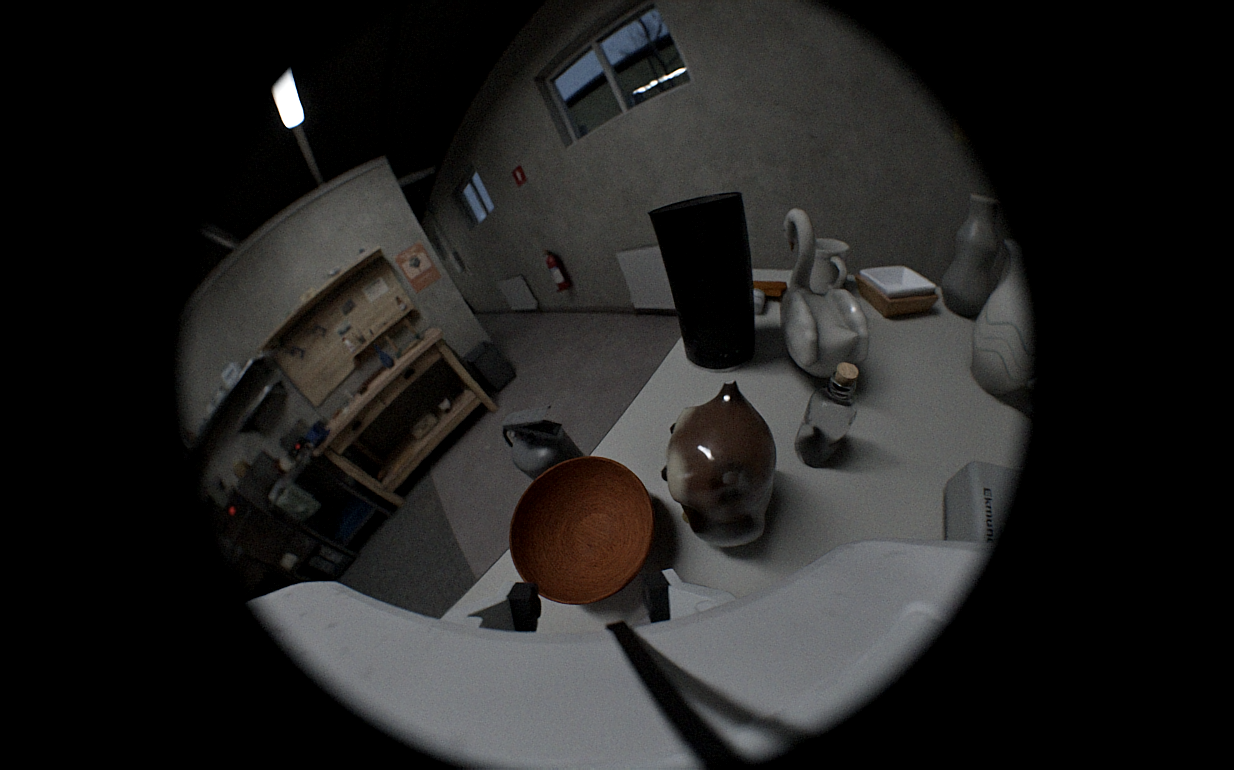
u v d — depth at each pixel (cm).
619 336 225.8
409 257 167.7
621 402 158.1
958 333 12.2
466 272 475.0
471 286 511.9
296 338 102.7
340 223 111.9
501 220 274.9
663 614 6.3
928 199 38.1
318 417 122.9
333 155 108.6
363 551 111.1
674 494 10.6
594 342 234.3
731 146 95.6
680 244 20.3
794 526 12.8
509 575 17.1
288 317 85.6
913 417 12.0
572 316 310.6
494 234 307.3
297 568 59.2
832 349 15.6
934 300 15.3
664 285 192.2
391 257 155.6
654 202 153.8
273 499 60.5
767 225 116.8
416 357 144.4
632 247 195.7
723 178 113.3
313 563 77.5
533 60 96.5
